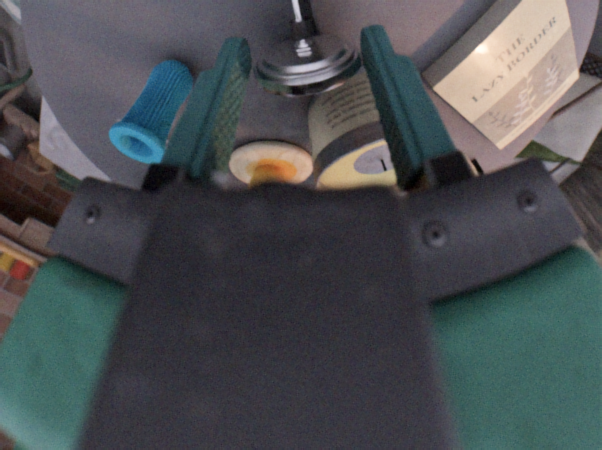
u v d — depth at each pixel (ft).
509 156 0.873
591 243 5.871
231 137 0.272
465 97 0.539
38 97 3.487
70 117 0.586
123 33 0.473
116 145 0.308
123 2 0.445
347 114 0.425
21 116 2.861
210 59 0.510
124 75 0.519
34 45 0.472
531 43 0.492
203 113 0.244
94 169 1.410
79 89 0.536
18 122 2.762
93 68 0.508
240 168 0.629
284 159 0.615
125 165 0.691
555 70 0.555
